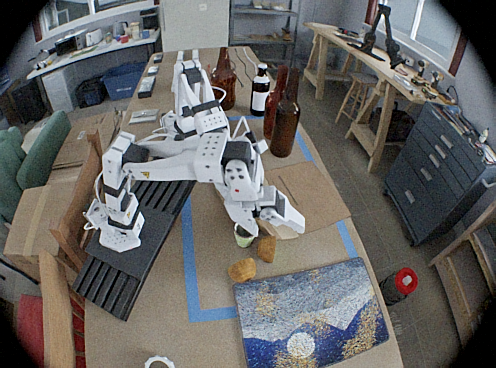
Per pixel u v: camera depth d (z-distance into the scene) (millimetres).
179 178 273
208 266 483
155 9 2121
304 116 2440
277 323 407
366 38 1619
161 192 550
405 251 1446
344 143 2188
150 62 1223
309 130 2276
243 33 2888
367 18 2190
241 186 267
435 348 940
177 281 456
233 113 849
